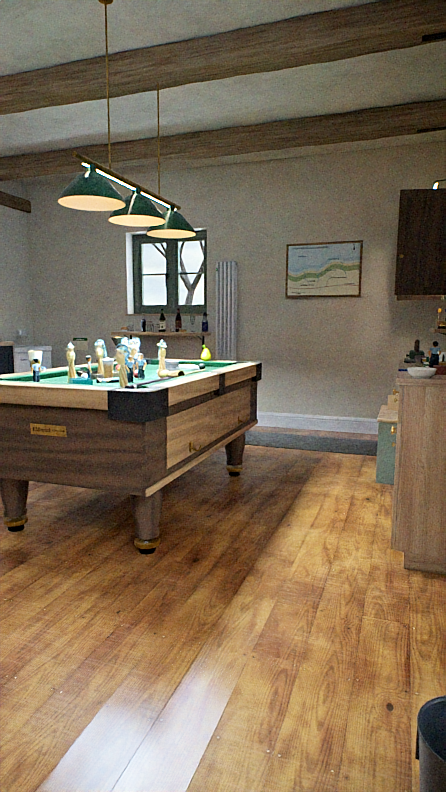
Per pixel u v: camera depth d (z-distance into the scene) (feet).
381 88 12.182
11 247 20.317
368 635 6.165
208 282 18.785
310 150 16.526
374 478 12.419
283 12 9.230
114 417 7.376
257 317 18.335
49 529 9.282
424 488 7.595
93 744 4.561
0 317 19.959
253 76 11.606
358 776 4.253
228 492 11.346
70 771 4.289
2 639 6.063
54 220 20.643
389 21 8.840
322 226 17.172
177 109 13.403
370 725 4.789
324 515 10.007
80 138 15.539
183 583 7.372
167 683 5.330
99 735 4.660
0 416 8.230
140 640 6.048
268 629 6.274
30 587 7.251
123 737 4.638
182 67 10.160
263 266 18.021
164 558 8.153
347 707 5.010
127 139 15.601
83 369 11.240
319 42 9.271
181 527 9.392
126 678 5.403
